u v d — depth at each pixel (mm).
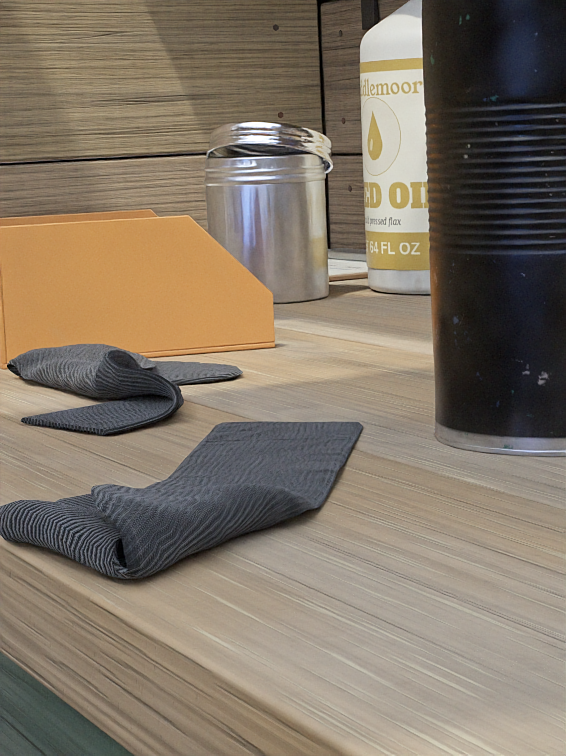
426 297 1193
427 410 735
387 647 407
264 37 1609
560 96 605
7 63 1502
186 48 1575
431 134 645
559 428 622
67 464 650
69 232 923
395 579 466
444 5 625
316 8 1631
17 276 919
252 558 496
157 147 1573
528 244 615
